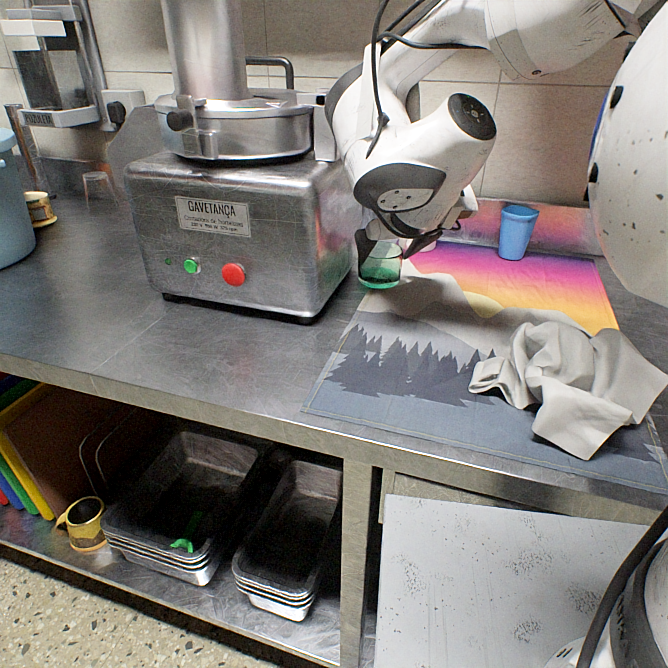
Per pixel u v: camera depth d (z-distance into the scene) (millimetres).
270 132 634
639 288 128
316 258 673
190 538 1069
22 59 1072
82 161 1283
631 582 221
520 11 391
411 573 362
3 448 1036
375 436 536
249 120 617
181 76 624
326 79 1002
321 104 639
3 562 1315
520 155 961
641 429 547
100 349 682
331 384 615
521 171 975
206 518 1126
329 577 1057
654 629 196
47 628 1169
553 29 385
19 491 1131
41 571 1294
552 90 887
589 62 848
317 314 773
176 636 1155
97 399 1215
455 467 509
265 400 588
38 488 1080
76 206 1259
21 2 1127
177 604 1005
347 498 628
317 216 643
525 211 950
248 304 743
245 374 633
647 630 198
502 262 956
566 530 394
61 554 1100
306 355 672
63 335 713
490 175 998
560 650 311
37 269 916
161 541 1074
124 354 672
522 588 352
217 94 629
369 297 822
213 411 590
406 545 382
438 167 544
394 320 755
